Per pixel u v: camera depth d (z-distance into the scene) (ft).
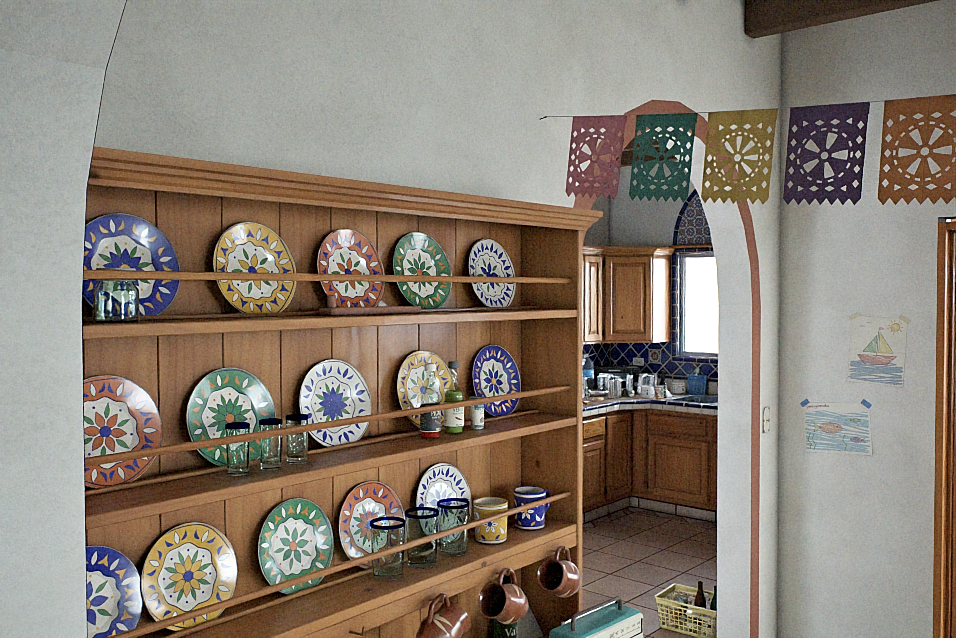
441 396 6.620
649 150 7.012
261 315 5.198
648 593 16.380
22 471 2.780
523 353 7.496
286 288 5.467
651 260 23.369
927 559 11.008
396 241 6.332
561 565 6.674
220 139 5.263
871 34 11.315
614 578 17.241
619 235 25.331
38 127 2.683
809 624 12.045
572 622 6.300
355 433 5.888
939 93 10.791
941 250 10.817
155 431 4.801
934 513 10.943
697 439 21.577
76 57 2.674
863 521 11.525
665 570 17.723
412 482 6.502
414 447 5.754
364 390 6.017
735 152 6.511
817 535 11.941
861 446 11.515
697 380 23.207
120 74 4.774
